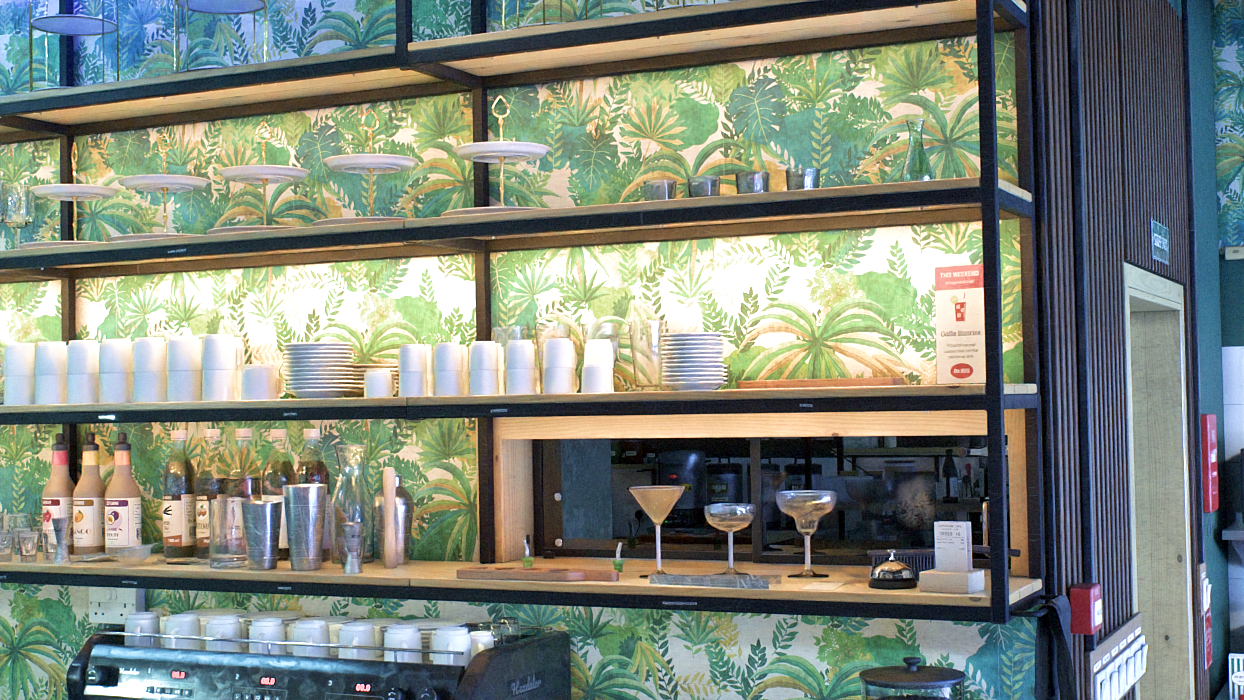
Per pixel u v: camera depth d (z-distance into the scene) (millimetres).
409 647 3255
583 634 3501
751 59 3340
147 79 3610
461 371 3321
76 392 3705
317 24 3823
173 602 3970
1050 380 3085
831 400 2932
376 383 3365
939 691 3174
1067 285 3237
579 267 3521
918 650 3193
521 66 3493
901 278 3222
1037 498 3065
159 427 3998
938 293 2996
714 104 3396
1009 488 3114
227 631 3445
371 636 3320
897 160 3229
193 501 3832
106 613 4014
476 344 3269
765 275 3342
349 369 3487
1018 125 3093
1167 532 4804
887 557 3066
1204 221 5460
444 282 3663
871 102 3254
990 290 2815
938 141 3195
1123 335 3831
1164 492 4810
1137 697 3904
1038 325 3103
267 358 3865
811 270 3300
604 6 3508
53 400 3748
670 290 3430
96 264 3997
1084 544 3301
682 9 3069
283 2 3865
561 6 3461
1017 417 3110
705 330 3395
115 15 4083
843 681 3256
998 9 2944
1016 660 3113
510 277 3592
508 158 3460
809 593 2943
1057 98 3206
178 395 3582
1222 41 5827
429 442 3672
